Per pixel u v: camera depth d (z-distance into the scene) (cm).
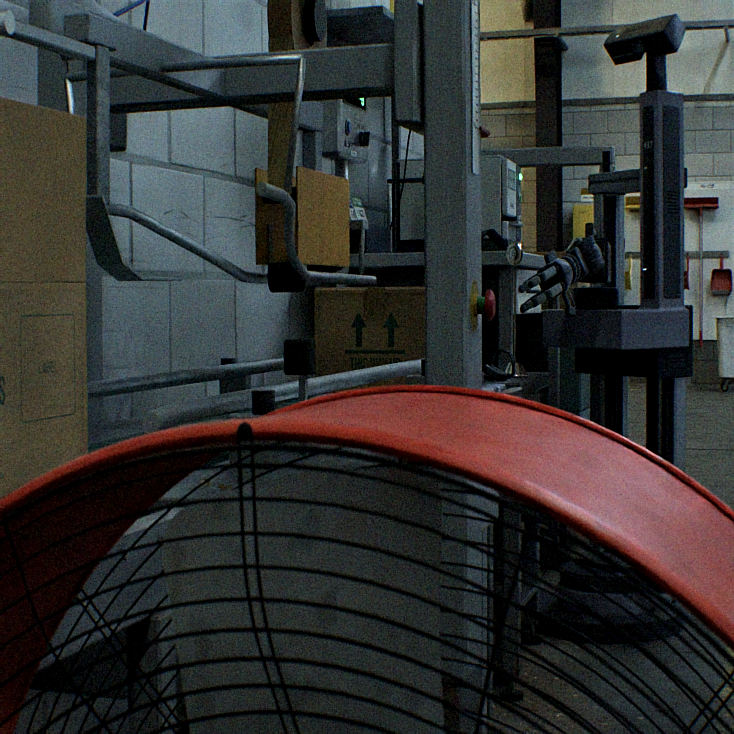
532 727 301.1
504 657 321.9
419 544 67.0
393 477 66.8
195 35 330.9
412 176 459.2
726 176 1474.3
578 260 328.7
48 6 166.1
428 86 207.9
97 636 121.6
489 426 62.9
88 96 171.7
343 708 66.8
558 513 50.2
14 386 128.4
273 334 384.3
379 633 66.9
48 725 59.3
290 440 53.8
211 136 341.0
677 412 386.6
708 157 1479.7
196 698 66.0
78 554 78.3
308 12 241.7
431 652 67.2
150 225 214.5
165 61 199.0
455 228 207.4
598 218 406.0
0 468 126.1
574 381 483.8
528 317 488.4
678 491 66.9
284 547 66.3
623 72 1506.2
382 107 489.6
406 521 51.9
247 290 365.1
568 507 50.2
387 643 66.9
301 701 66.5
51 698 265.5
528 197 1546.8
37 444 132.6
